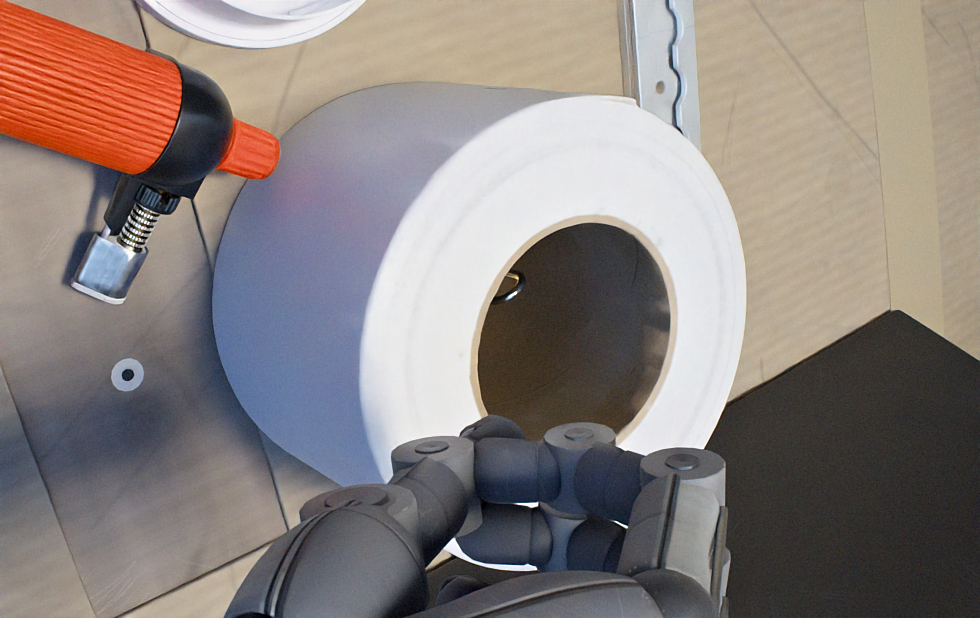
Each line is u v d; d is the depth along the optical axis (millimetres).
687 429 408
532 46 471
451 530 245
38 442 405
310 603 180
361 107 408
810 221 579
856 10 567
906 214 619
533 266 451
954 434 548
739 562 494
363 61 434
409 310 339
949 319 662
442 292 343
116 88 342
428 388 347
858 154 589
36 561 410
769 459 540
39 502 406
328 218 365
